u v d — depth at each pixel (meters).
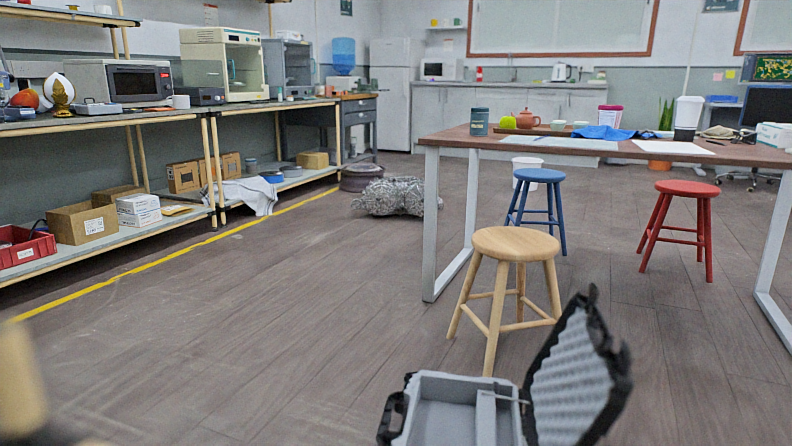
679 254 2.744
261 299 2.152
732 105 4.600
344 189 4.167
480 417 1.309
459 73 5.937
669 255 2.727
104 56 3.020
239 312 2.033
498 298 1.530
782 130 1.685
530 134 2.039
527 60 5.826
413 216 3.437
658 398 1.512
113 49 3.005
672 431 1.371
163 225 2.687
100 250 2.364
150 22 3.286
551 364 1.329
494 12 5.889
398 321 1.970
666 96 5.339
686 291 2.270
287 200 3.842
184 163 3.370
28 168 2.699
